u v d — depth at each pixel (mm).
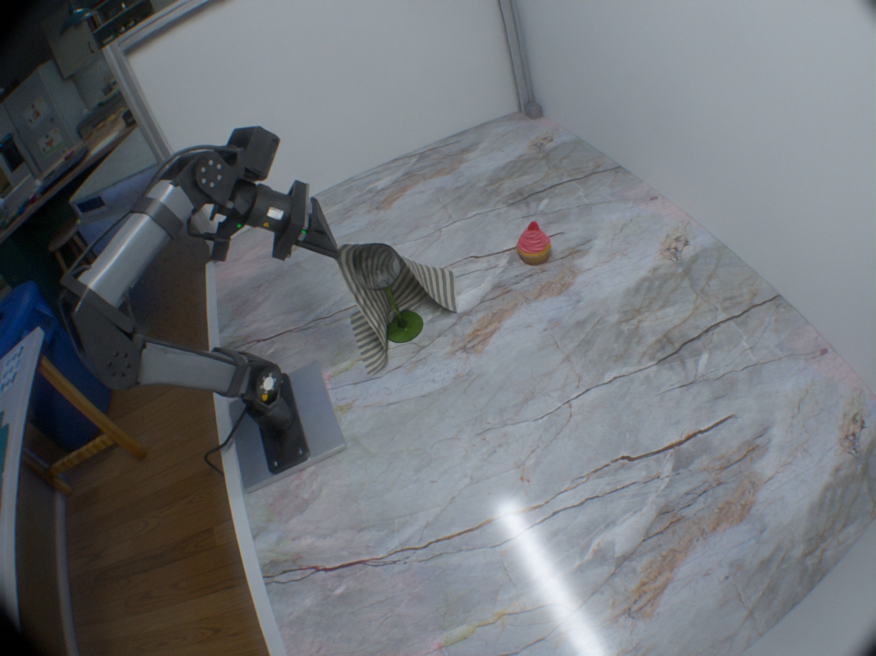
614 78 911
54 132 3028
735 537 519
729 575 488
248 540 673
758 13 475
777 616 424
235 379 642
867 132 408
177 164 523
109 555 1426
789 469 551
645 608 496
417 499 671
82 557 1426
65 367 1694
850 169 470
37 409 1561
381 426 764
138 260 476
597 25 851
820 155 516
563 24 957
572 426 693
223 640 1175
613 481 623
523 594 550
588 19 865
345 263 761
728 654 416
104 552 1437
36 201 1879
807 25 406
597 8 815
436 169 1217
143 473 1672
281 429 768
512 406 738
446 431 735
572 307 835
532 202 1046
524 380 763
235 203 590
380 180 1242
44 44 2834
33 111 2757
